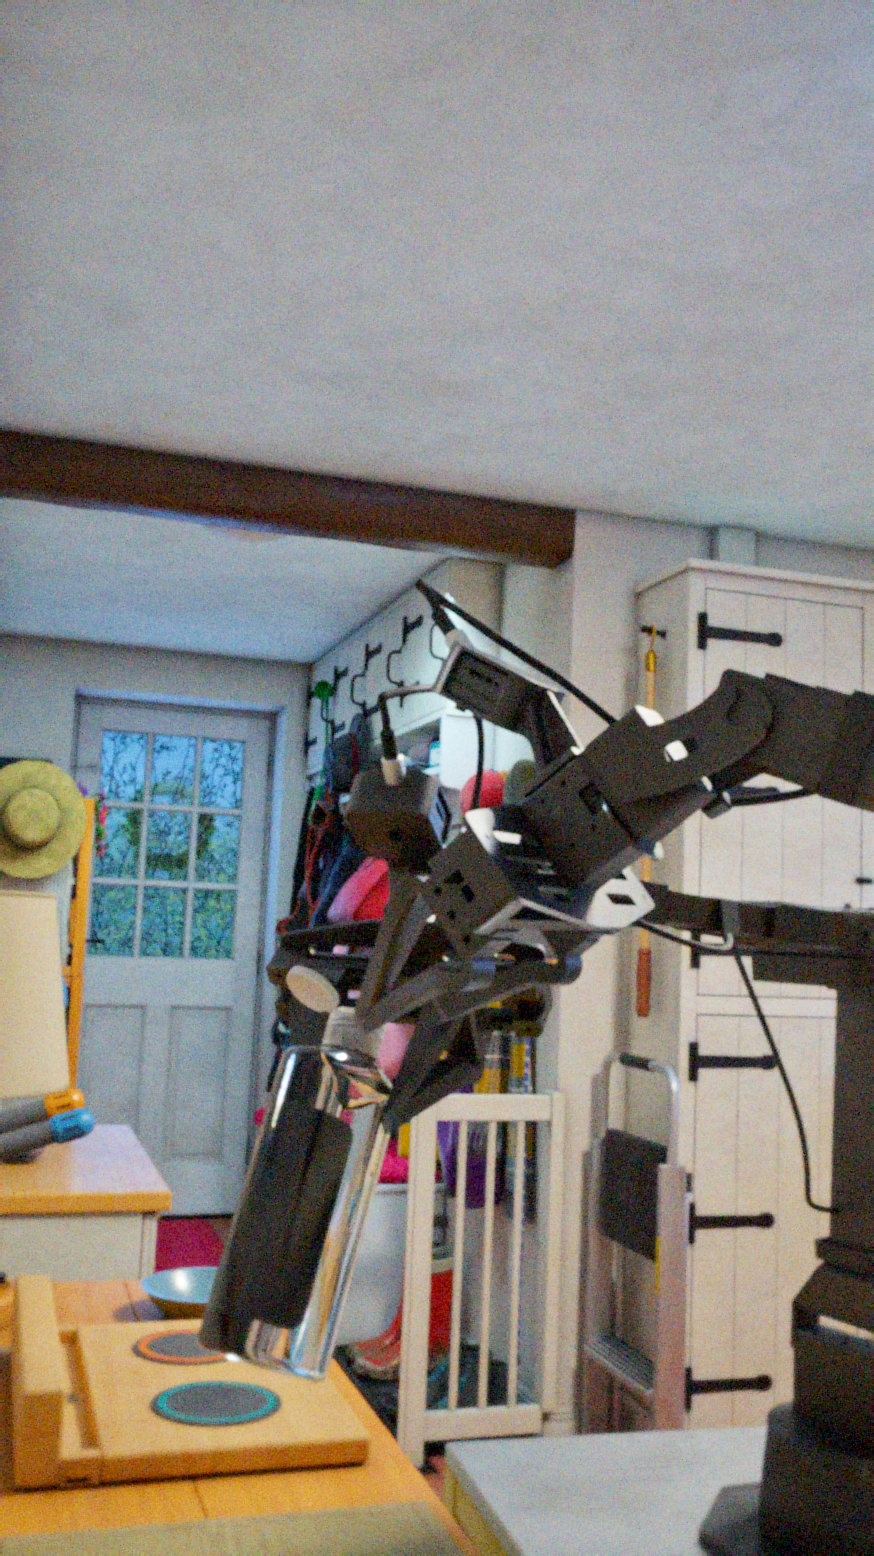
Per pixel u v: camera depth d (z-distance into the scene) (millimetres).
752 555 3434
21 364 2597
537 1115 3127
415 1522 834
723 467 3000
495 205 1959
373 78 1678
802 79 1645
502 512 3287
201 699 5366
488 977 569
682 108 1712
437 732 4089
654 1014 3126
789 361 2441
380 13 1558
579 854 583
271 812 5578
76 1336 1122
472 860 540
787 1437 947
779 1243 3031
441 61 1640
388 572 4002
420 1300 2997
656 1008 3119
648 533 3397
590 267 2129
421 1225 3013
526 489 3204
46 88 1726
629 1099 3215
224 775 5582
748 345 2383
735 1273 2993
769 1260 3020
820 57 1603
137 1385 1001
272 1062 5293
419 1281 3000
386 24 1577
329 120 1769
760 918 927
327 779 4582
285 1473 902
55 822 3738
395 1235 3837
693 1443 1153
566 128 1765
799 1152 3066
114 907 5403
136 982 5384
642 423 2764
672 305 2245
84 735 5409
